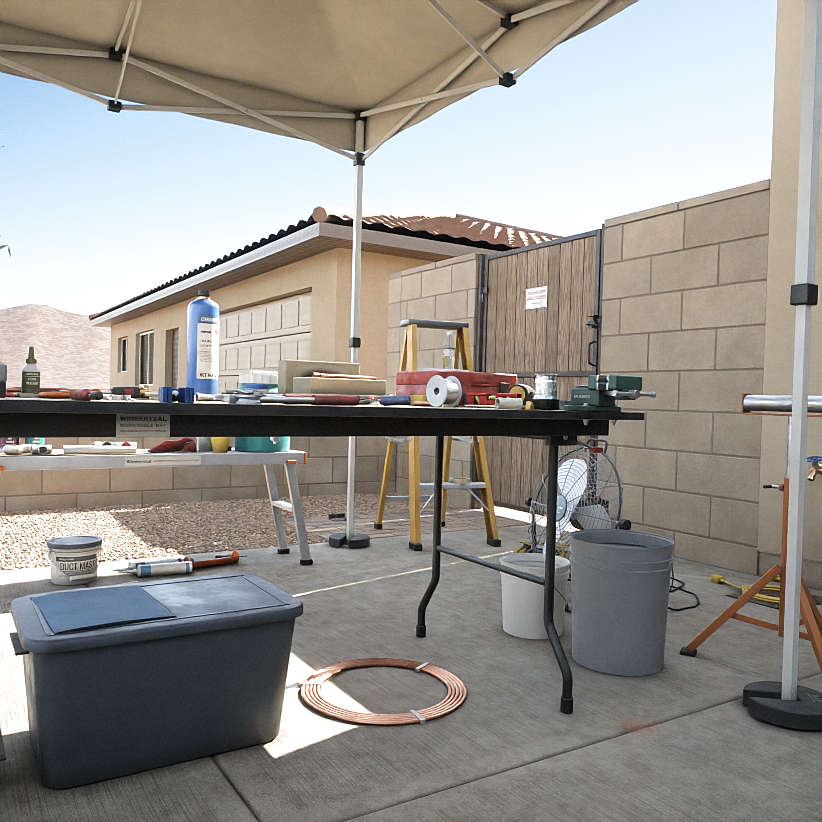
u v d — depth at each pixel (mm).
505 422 1733
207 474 5298
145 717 1482
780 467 3334
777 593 3073
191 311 1775
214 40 3225
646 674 2106
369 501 5484
